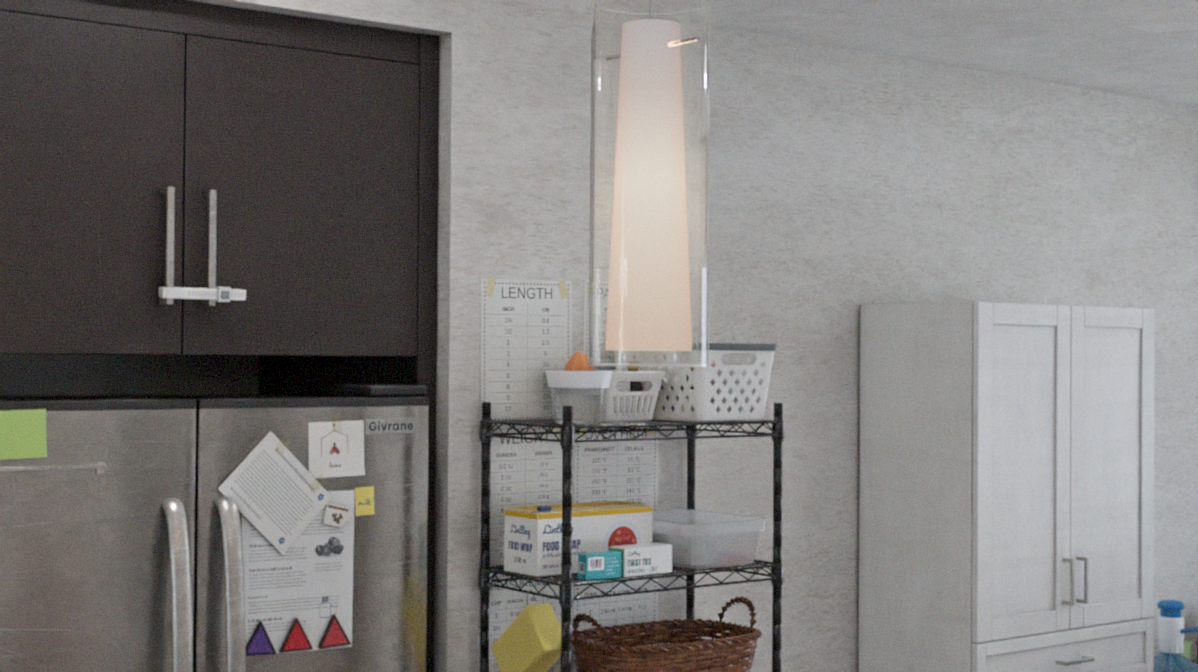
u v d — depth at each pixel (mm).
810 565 4717
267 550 2879
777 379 4644
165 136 2850
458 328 3159
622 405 3132
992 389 4512
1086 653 4766
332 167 3043
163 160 2847
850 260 4822
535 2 3272
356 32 3082
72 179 2752
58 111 2738
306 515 2920
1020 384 4596
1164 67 5093
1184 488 5820
